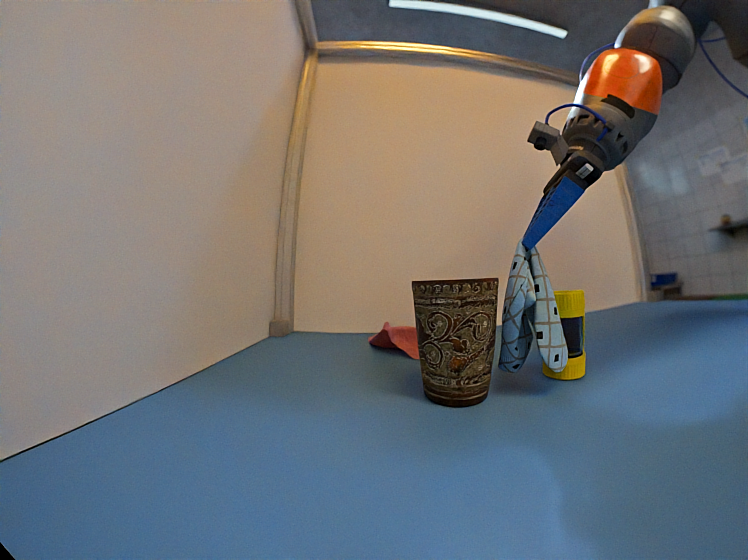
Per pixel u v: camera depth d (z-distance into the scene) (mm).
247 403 217
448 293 240
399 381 304
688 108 1410
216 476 108
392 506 101
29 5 60
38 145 94
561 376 247
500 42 1730
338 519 91
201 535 64
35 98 85
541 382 252
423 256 686
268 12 449
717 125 1171
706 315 330
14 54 63
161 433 134
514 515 84
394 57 854
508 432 166
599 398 184
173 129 243
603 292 687
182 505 78
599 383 214
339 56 843
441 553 68
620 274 705
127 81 165
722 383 122
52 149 106
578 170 243
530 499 92
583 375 242
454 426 187
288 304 599
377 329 635
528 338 265
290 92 677
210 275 333
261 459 135
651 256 1939
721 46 960
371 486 118
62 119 110
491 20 1537
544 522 74
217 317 342
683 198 1577
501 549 65
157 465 101
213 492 94
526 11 1408
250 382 272
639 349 277
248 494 100
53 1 74
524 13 1428
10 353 69
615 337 363
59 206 116
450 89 830
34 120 88
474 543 72
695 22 234
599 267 707
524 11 1412
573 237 726
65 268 120
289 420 195
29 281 90
